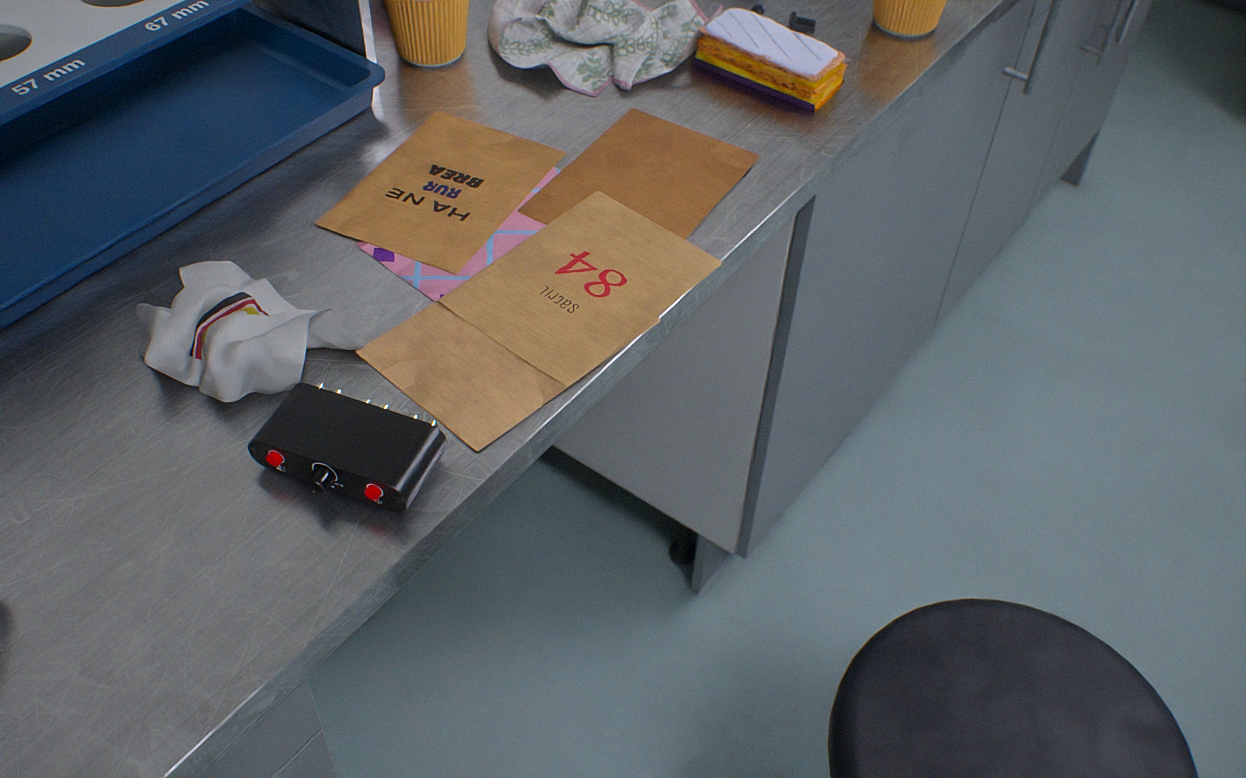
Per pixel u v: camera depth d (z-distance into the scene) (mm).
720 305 1392
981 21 1261
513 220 993
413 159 1046
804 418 1580
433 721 1652
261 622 719
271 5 1148
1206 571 1880
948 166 1589
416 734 1638
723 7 1254
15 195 986
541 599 1797
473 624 1762
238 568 745
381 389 856
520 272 944
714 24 1155
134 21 921
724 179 1042
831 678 1723
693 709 1680
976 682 1101
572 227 985
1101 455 2041
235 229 973
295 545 759
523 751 1626
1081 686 1103
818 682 1717
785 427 1523
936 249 1755
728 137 1090
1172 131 2739
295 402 802
